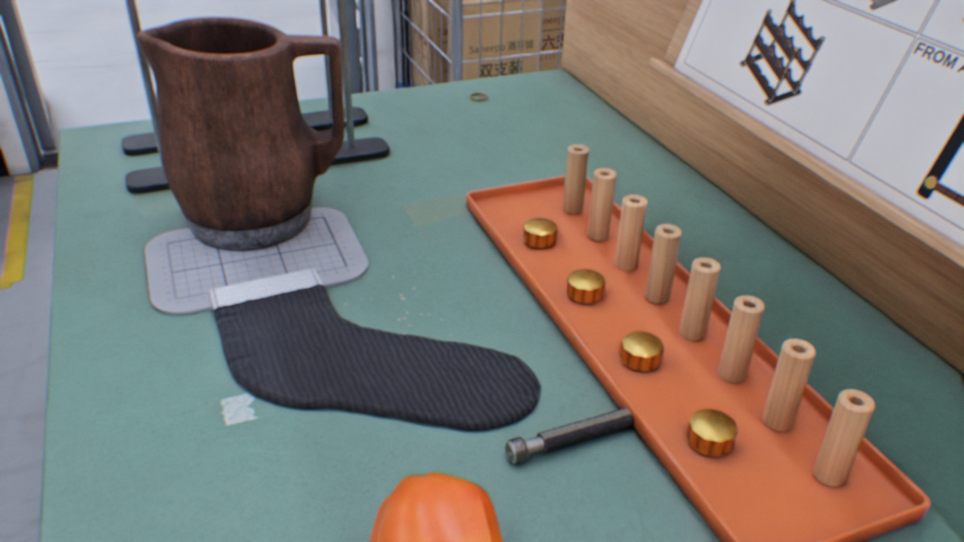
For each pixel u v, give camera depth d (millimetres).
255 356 615
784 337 657
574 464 540
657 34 912
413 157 906
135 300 677
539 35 2417
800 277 728
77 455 537
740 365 594
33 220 2321
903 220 508
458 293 696
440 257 741
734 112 639
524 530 496
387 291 696
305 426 563
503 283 710
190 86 650
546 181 836
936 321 637
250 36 723
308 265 719
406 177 866
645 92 957
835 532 495
